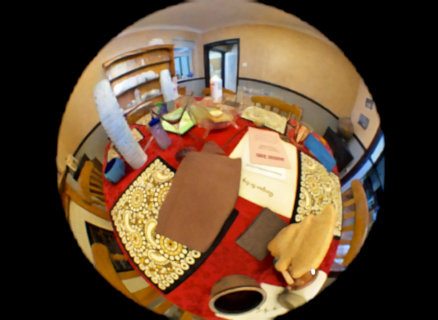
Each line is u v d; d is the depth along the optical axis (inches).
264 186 8.95
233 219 7.06
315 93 32.80
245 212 7.55
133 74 24.56
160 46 19.63
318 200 7.00
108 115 4.11
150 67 30.85
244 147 12.64
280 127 17.14
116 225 4.74
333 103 25.22
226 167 10.03
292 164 10.72
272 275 3.12
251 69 50.11
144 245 4.56
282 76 41.26
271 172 9.98
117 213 5.79
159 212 6.60
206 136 14.29
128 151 8.20
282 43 17.81
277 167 10.42
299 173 9.74
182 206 7.25
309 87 33.25
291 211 6.94
